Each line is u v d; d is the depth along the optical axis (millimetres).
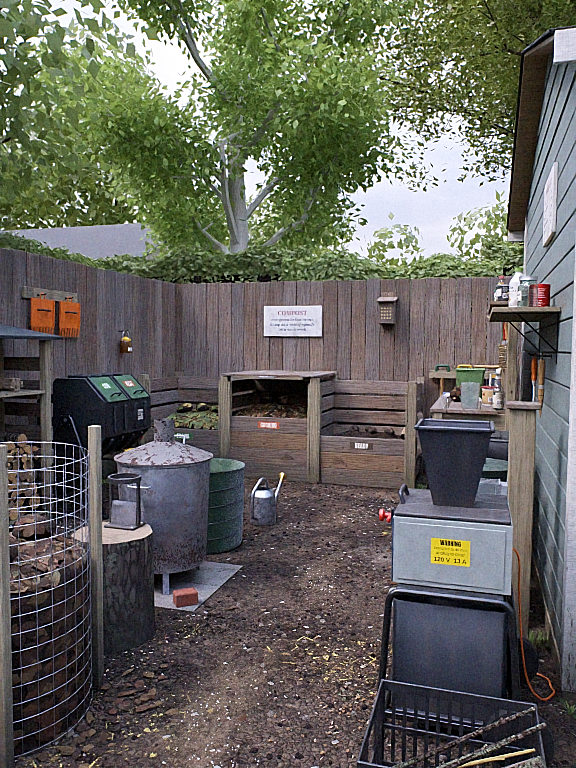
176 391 6422
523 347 4528
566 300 2309
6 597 1672
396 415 5814
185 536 2921
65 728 1876
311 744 1827
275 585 3050
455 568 1796
